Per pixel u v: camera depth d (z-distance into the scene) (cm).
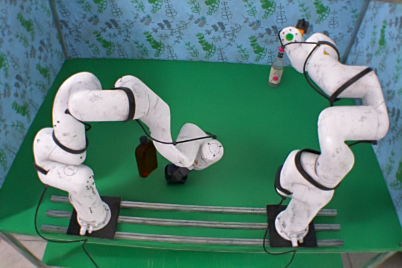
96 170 132.6
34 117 152.6
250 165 136.2
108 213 115.6
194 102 161.6
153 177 131.1
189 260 164.5
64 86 82.2
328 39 88.4
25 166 132.7
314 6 153.8
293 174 83.8
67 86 82.0
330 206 123.1
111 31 171.9
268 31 167.6
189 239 111.8
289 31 97.1
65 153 85.6
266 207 120.0
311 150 85.9
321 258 165.2
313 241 110.5
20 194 123.3
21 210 118.5
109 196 121.6
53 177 91.8
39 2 146.2
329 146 69.6
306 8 155.1
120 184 128.4
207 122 152.5
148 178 130.7
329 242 111.1
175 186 128.5
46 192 124.5
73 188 91.3
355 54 164.4
